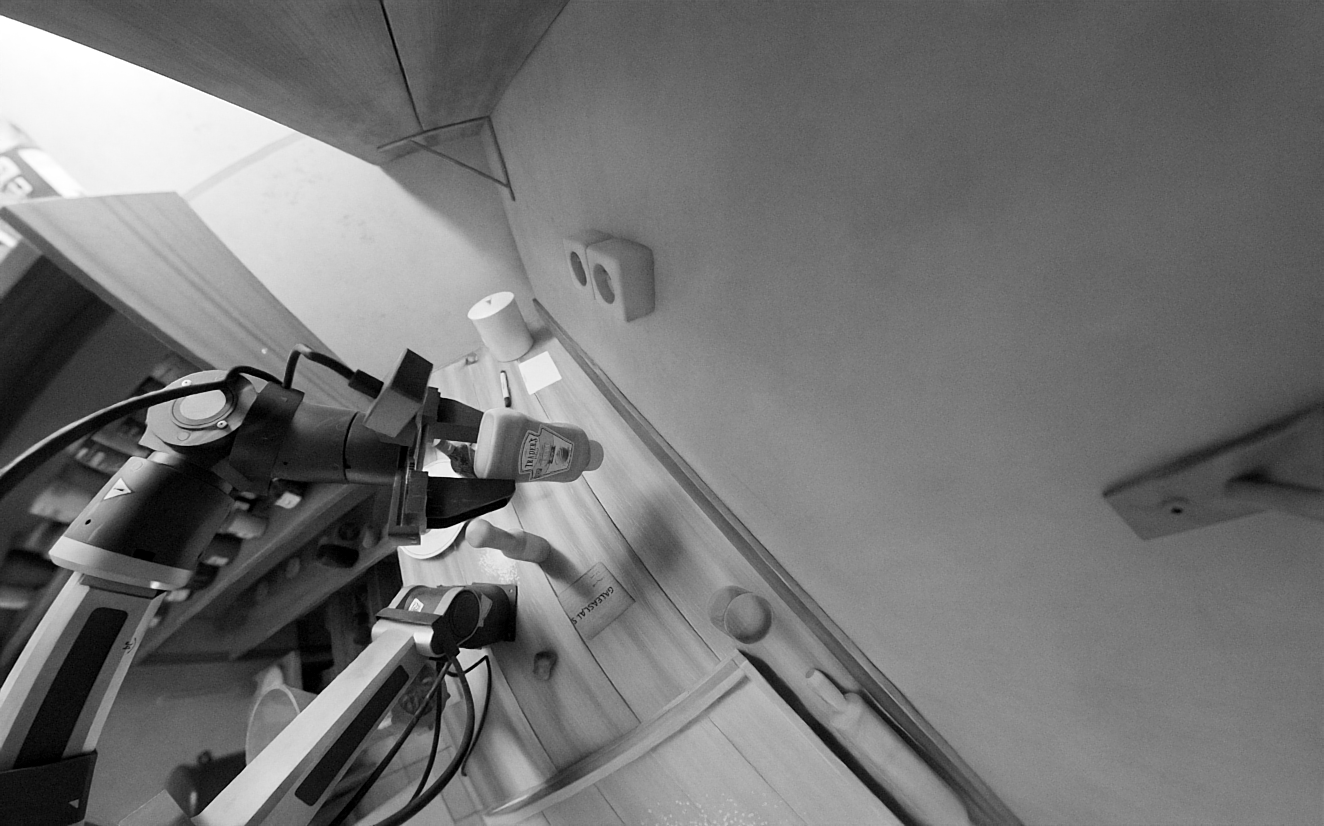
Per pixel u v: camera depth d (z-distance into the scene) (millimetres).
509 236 541
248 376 176
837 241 78
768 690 203
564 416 520
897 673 160
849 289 86
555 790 142
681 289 179
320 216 238
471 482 170
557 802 132
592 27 71
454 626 187
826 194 70
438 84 111
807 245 89
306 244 246
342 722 64
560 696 239
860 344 95
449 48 73
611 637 291
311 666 478
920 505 98
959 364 61
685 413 294
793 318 118
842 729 166
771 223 96
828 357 113
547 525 389
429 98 127
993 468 60
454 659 158
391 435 118
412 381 115
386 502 643
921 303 64
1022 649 52
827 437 139
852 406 114
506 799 143
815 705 212
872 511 130
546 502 413
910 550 112
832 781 139
